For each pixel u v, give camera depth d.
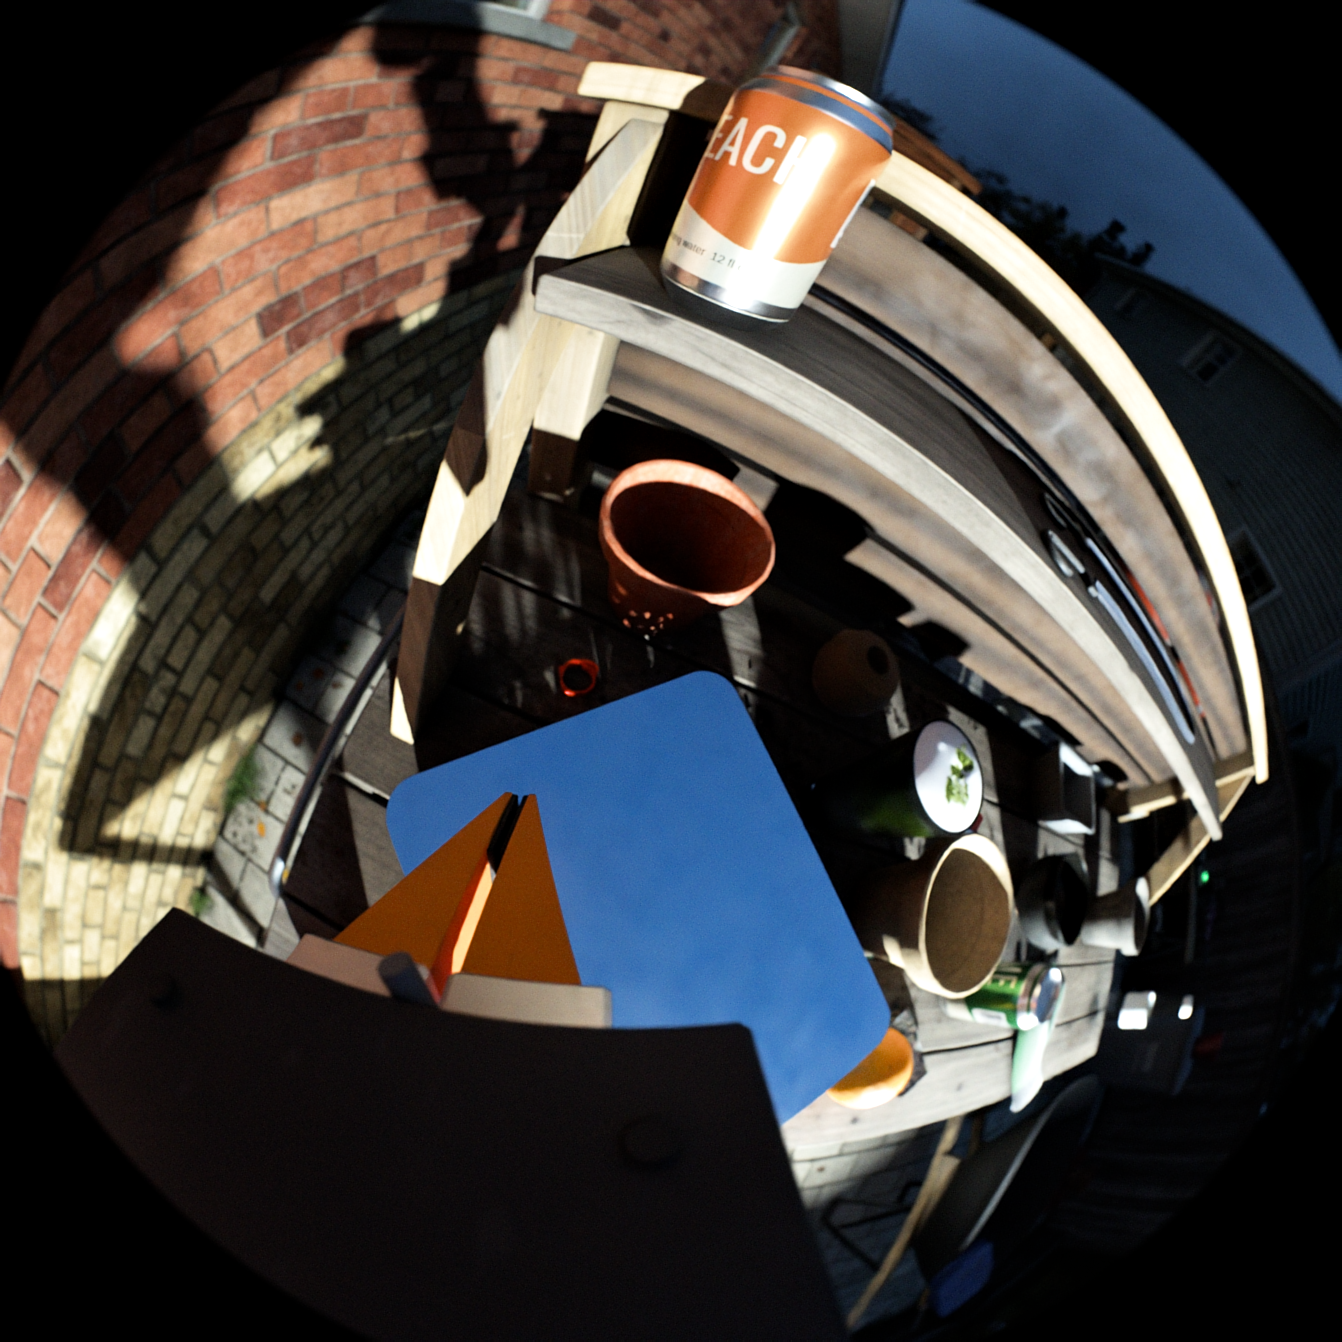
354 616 1.109
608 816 0.192
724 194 0.091
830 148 0.064
